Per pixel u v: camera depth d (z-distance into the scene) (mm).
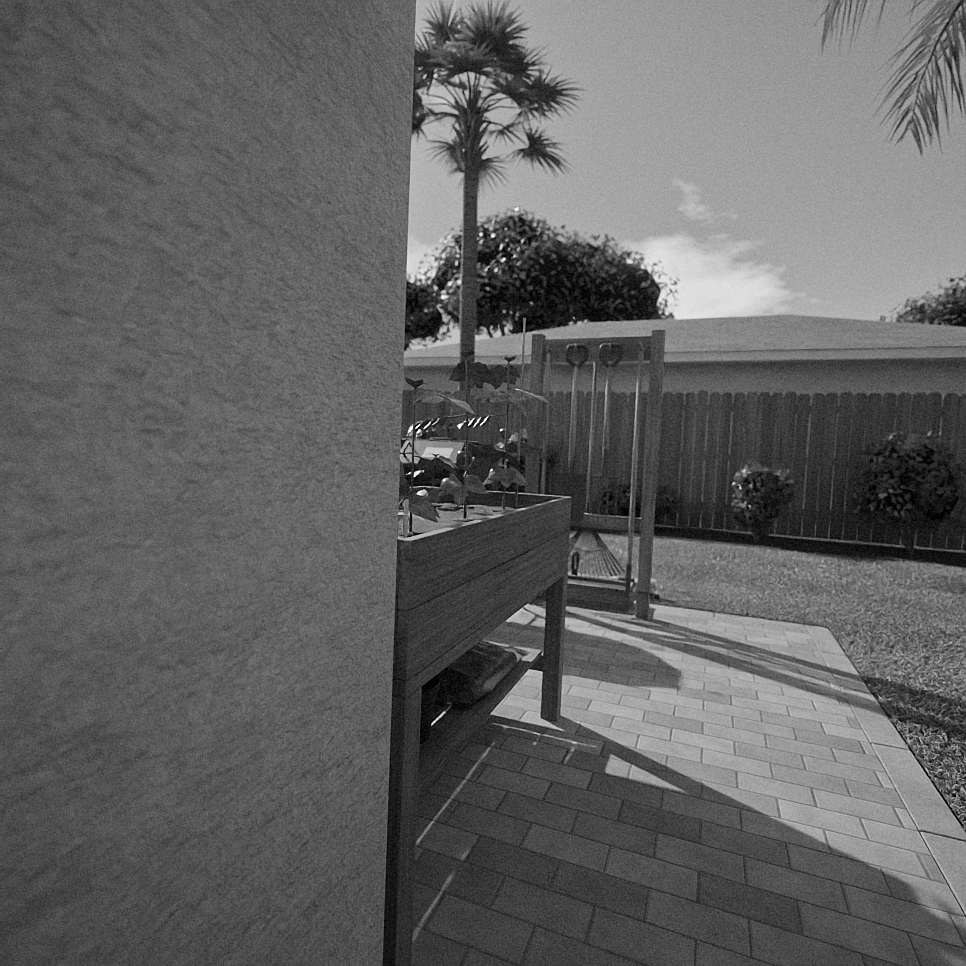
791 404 7047
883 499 5984
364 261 743
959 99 6347
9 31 367
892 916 1207
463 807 1511
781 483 6290
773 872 1321
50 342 400
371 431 781
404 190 823
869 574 4970
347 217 704
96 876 455
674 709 2151
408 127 823
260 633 608
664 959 1080
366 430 770
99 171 424
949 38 6180
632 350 3308
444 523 1592
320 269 663
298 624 664
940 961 1102
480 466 3259
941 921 1199
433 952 1074
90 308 424
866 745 1938
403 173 818
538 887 1245
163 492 490
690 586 4162
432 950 1078
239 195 547
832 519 6928
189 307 503
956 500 5957
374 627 819
